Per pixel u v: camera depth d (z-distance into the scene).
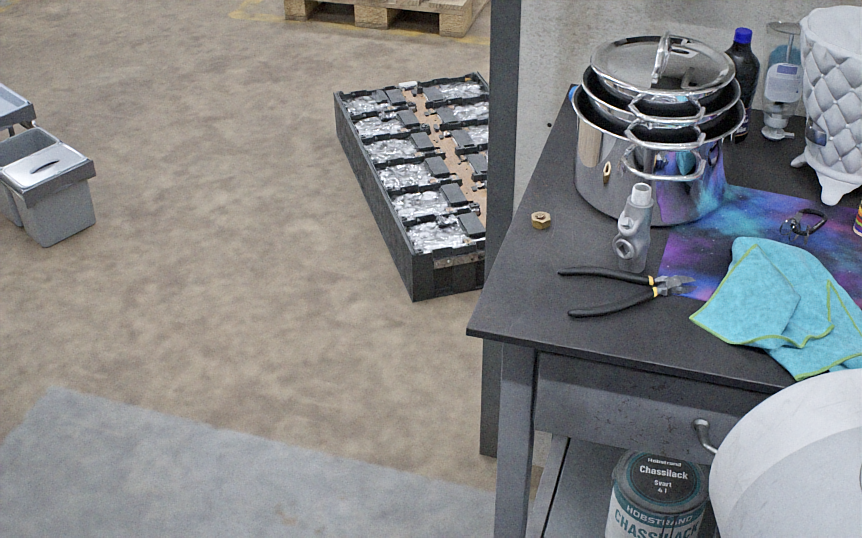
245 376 2.264
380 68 3.632
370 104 3.089
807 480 0.360
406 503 1.950
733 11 1.336
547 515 1.690
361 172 2.877
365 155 2.795
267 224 2.784
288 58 3.724
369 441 2.092
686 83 1.077
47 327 2.419
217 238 2.731
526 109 1.536
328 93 3.466
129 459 2.053
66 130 3.287
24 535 1.883
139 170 3.050
